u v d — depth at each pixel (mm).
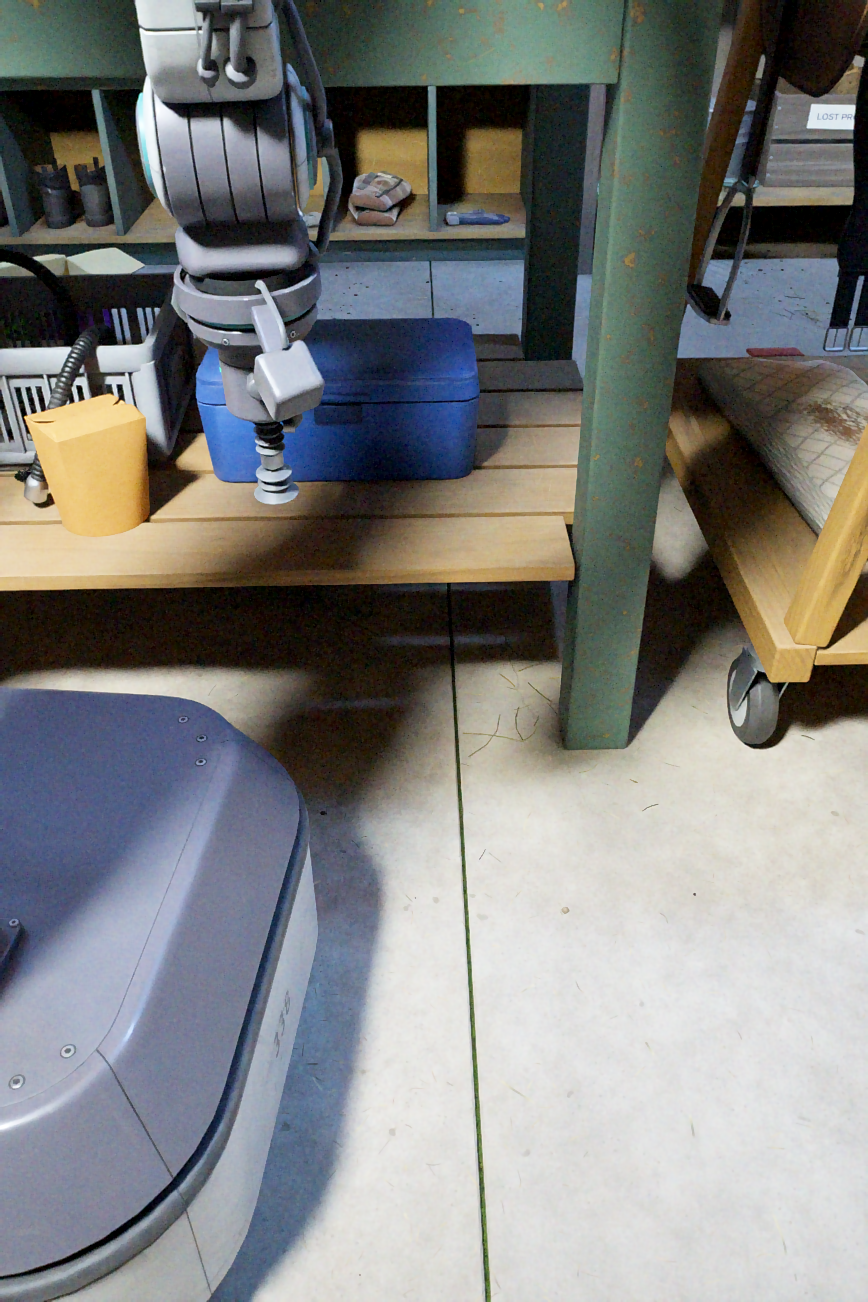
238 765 747
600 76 768
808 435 1290
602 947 930
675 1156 776
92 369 1107
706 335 2199
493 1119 800
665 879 993
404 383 1083
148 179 456
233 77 409
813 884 987
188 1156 578
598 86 2311
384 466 1140
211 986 636
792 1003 882
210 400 1087
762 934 940
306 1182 762
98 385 1356
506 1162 773
